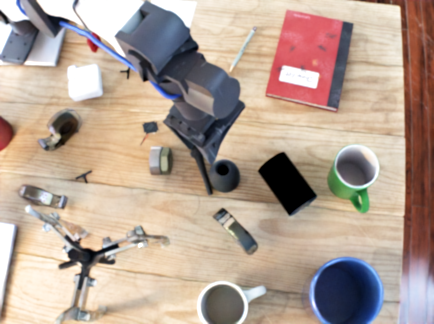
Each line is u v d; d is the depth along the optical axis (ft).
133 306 2.650
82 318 2.217
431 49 5.698
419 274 4.852
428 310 4.720
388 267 2.586
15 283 2.751
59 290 2.716
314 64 2.969
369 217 2.688
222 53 3.121
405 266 4.897
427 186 5.151
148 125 2.972
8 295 2.731
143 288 2.679
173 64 1.928
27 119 3.105
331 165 2.809
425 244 4.948
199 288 2.651
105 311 2.624
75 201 2.885
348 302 2.528
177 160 2.909
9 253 2.766
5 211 2.908
